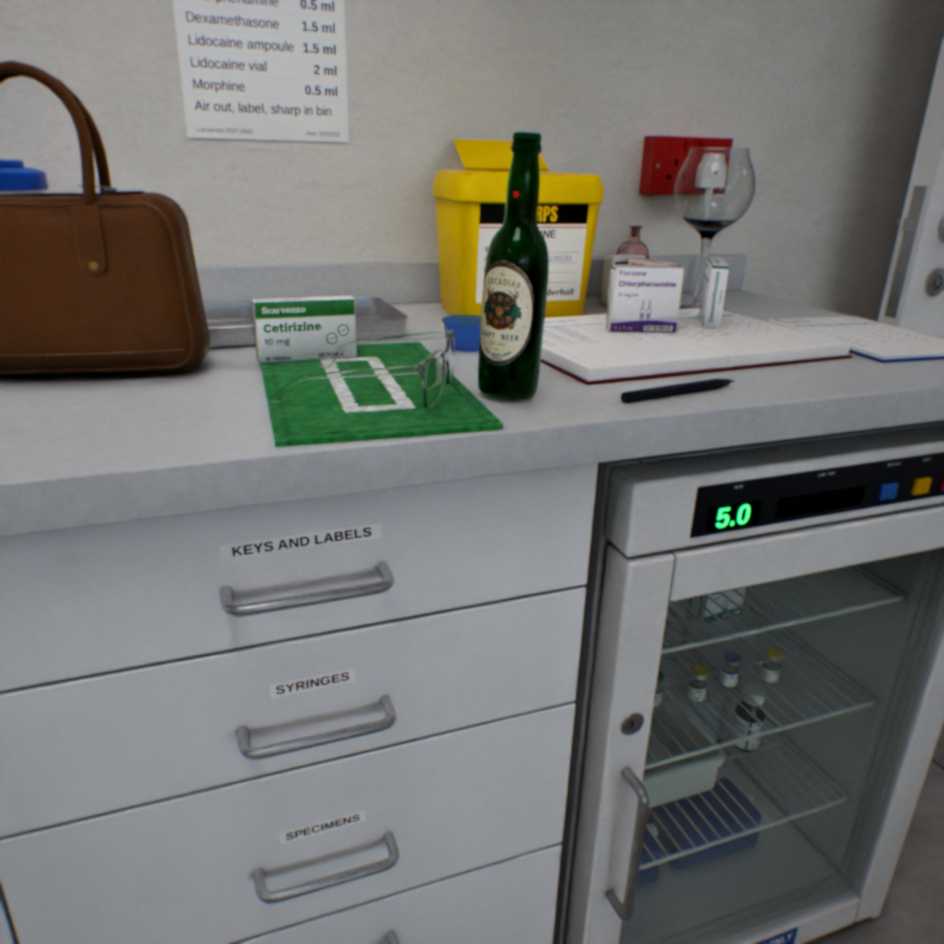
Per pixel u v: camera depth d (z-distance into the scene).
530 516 0.688
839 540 0.827
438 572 0.675
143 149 0.970
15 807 0.615
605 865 0.894
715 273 0.922
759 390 0.749
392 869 0.793
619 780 0.845
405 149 1.082
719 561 0.774
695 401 0.709
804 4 1.213
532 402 0.694
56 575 0.558
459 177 0.939
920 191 1.224
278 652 0.648
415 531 0.651
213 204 1.021
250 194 1.033
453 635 0.707
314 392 0.692
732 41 1.193
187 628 0.610
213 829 0.693
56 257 0.671
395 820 0.769
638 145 1.202
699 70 1.192
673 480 0.719
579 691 0.866
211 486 0.548
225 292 1.049
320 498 0.609
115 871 0.672
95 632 0.584
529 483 0.674
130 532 0.565
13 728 0.590
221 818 0.692
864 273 1.460
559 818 0.857
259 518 0.597
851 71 1.287
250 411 0.650
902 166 1.398
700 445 0.695
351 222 1.093
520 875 0.869
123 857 0.670
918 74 1.336
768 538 0.790
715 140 1.210
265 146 1.018
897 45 1.300
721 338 0.893
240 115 0.991
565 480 0.687
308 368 0.769
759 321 0.996
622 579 0.748
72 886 0.662
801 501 0.786
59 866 0.650
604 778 0.838
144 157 0.974
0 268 0.665
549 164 1.163
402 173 1.092
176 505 0.545
